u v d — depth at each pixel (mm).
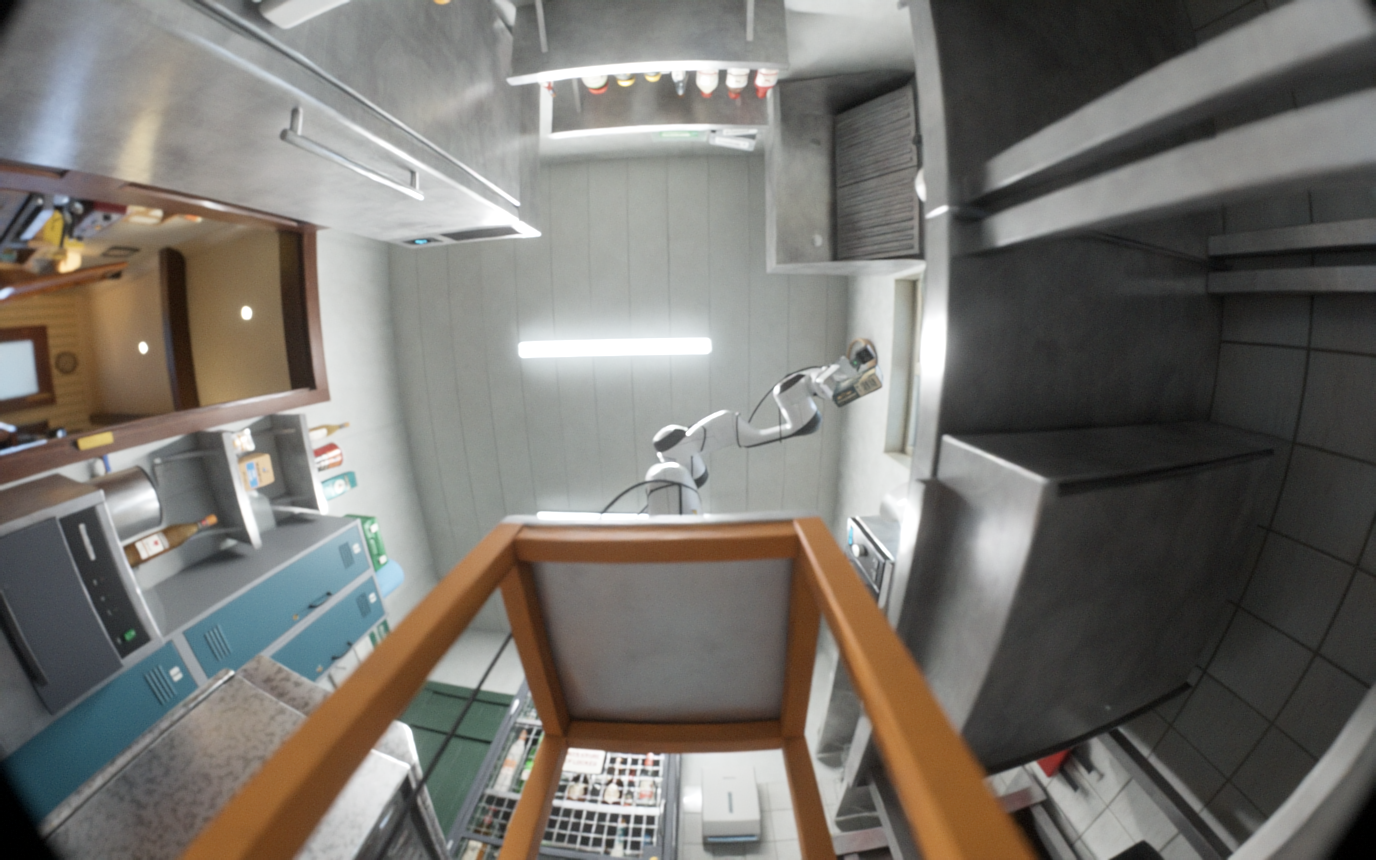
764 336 2189
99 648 336
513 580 374
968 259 373
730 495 2371
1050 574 273
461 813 998
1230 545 275
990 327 386
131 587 471
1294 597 222
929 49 326
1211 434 317
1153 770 333
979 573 314
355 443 1887
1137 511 263
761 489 2362
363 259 1907
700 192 2044
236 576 918
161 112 256
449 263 2121
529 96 1106
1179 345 383
